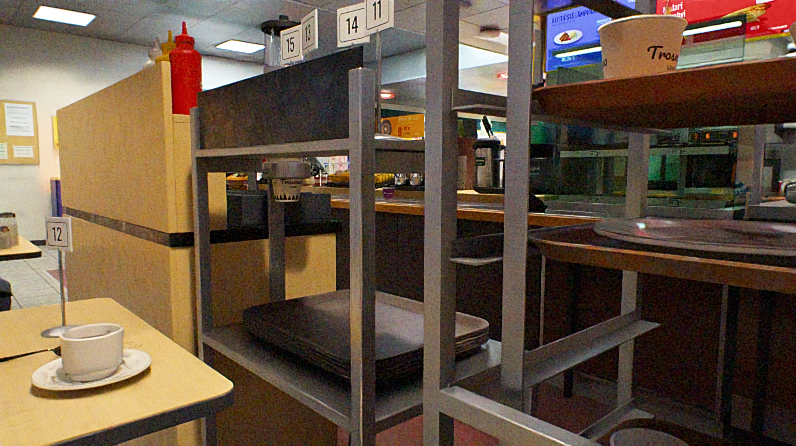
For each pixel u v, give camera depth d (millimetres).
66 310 1096
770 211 1799
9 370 765
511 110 473
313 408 768
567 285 2360
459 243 503
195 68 1166
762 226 596
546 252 507
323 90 715
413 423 2148
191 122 1047
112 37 7478
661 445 561
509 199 481
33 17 6518
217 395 685
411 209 2762
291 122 782
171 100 1092
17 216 7075
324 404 747
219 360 1205
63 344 698
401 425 2131
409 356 826
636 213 781
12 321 1014
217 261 1185
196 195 1052
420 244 3133
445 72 476
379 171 672
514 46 467
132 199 1290
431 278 501
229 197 1289
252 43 7788
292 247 1313
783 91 365
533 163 2774
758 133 1836
